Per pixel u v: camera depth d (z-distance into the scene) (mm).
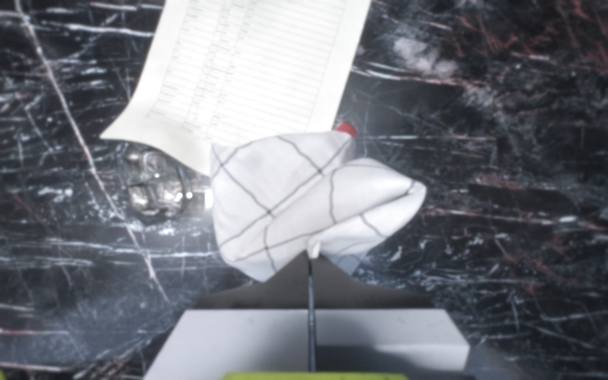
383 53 246
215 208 148
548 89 242
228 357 56
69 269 243
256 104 245
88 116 249
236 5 250
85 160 247
